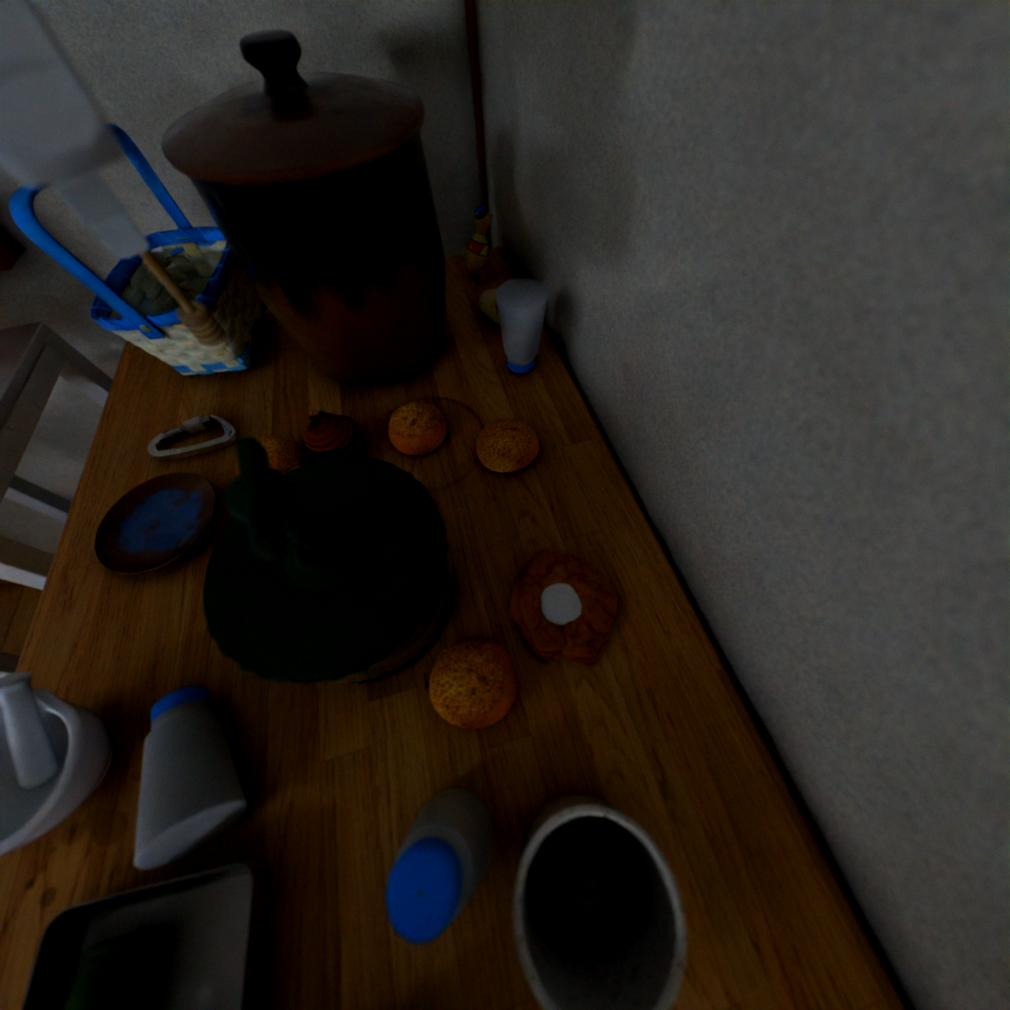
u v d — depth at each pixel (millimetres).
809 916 265
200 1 488
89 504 455
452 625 371
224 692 349
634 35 264
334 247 363
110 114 543
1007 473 141
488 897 276
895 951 249
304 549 271
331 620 266
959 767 183
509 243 685
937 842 203
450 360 559
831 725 252
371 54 563
